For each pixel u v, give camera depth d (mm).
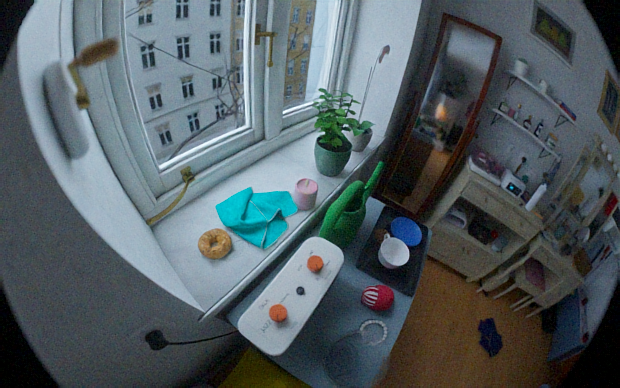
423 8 603
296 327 256
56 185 55
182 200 504
